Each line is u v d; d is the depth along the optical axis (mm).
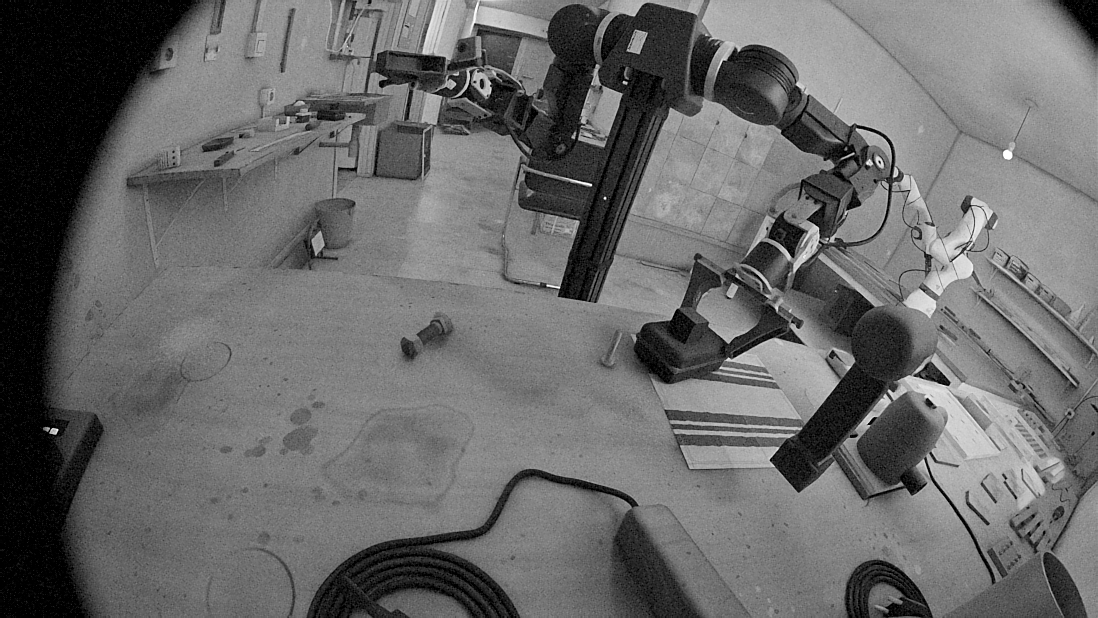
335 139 1846
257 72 806
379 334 369
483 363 393
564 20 465
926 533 435
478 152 4512
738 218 3005
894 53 2057
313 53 1142
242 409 243
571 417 381
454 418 329
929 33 1454
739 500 373
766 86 426
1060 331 2039
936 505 495
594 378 437
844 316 2724
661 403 444
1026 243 2262
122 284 499
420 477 276
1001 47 1052
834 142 484
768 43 2045
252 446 228
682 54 441
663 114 548
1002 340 2562
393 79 370
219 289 318
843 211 524
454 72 401
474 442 319
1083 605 61
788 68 423
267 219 1326
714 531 336
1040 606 62
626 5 3007
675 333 471
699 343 479
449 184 3183
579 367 442
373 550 218
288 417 260
